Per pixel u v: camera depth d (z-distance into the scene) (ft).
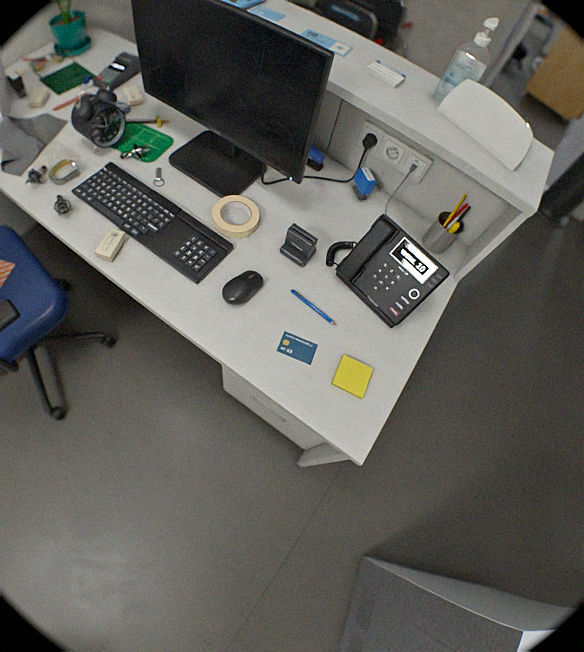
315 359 2.607
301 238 2.744
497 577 4.334
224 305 2.659
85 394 4.437
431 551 4.367
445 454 4.955
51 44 3.716
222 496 4.246
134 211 2.794
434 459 4.898
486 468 4.968
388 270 2.701
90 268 5.177
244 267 2.828
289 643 3.673
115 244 2.624
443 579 3.902
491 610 2.305
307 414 2.428
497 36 6.195
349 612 3.871
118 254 2.679
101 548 3.753
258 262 2.871
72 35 3.418
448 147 2.335
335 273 2.961
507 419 5.358
